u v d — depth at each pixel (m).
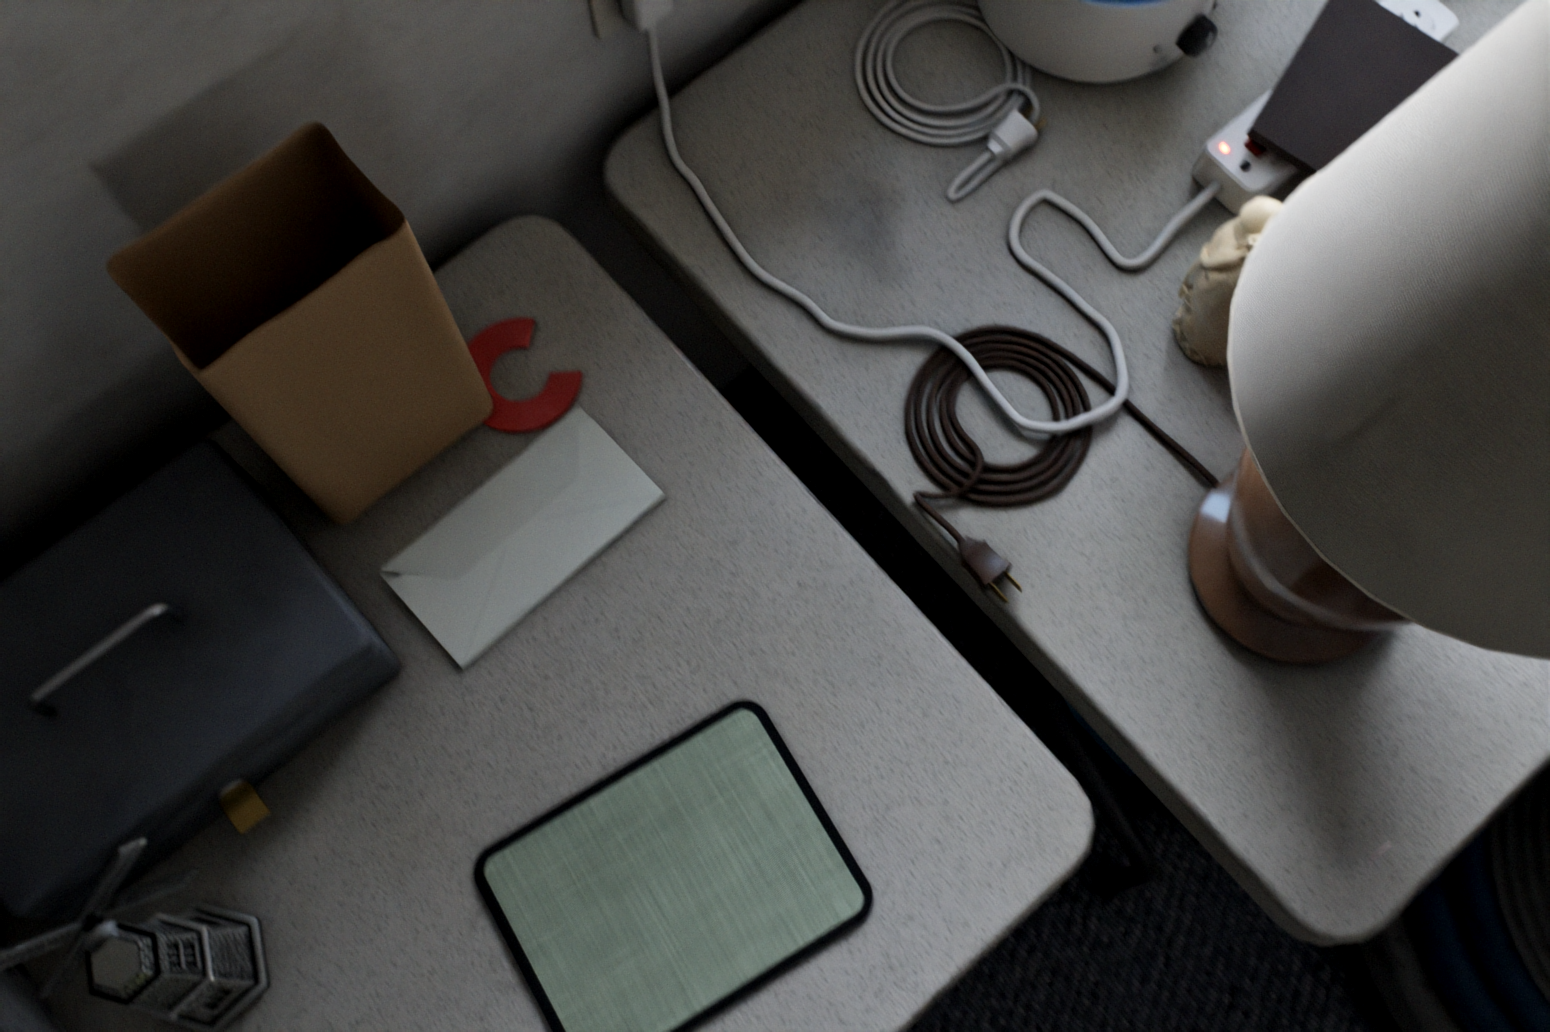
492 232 1.049
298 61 0.822
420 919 0.899
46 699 0.856
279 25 0.791
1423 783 0.925
